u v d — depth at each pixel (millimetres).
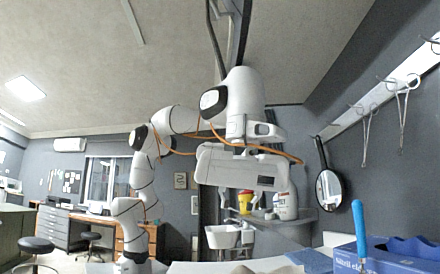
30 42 1622
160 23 1540
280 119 737
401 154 140
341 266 158
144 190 729
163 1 1314
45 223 2577
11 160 3834
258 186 296
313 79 403
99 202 3322
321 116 421
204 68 2110
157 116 649
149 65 2106
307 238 424
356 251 143
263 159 299
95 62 2040
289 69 387
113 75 2282
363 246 118
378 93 193
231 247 1096
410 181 130
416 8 88
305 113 516
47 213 2668
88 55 1923
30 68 2035
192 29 1587
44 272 1414
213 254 1634
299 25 263
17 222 1541
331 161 374
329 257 246
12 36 1485
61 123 3747
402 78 136
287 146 676
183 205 2863
